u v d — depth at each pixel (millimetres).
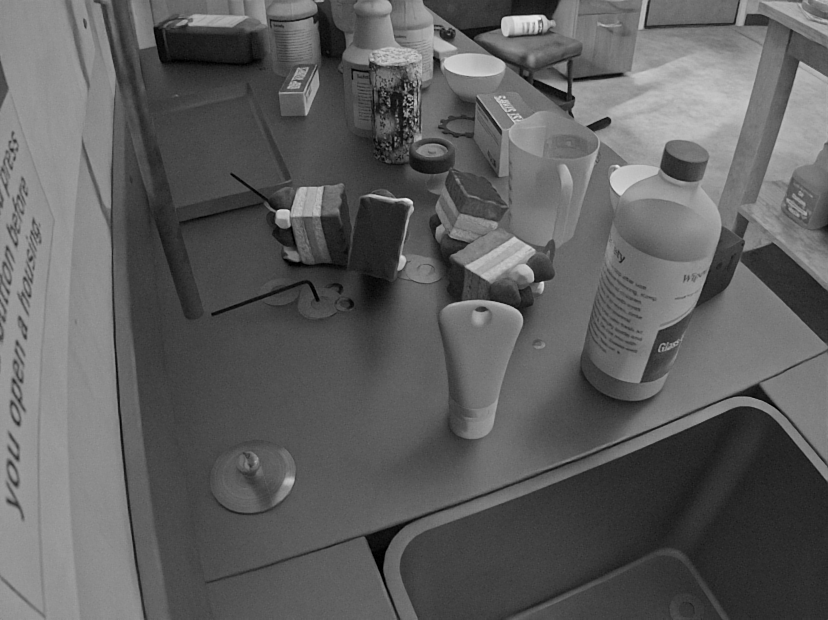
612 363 548
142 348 481
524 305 645
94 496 293
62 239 294
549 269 641
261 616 429
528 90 1060
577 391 583
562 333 638
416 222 775
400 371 602
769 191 2112
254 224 774
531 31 2634
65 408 233
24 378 192
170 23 1149
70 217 322
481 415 523
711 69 3526
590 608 685
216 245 744
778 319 652
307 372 600
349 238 711
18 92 251
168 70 1156
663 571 714
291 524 485
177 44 1155
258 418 560
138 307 514
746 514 613
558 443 541
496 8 3566
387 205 630
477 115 892
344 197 679
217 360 611
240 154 893
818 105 3261
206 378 594
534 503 524
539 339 632
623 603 687
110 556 286
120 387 416
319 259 708
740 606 638
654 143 2792
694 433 565
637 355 529
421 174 855
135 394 412
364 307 665
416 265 713
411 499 503
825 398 569
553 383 591
